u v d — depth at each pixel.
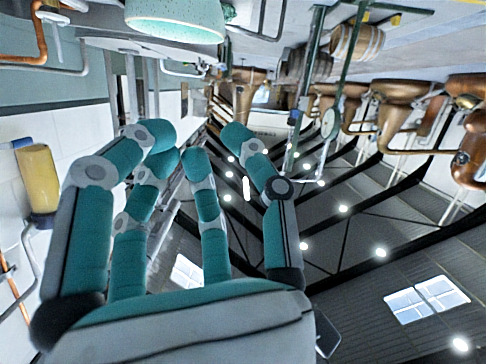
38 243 0.813
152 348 0.051
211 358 0.053
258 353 0.052
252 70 10.242
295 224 0.116
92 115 1.051
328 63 4.482
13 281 0.692
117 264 0.119
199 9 0.238
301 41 4.367
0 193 0.660
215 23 0.256
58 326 0.060
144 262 0.128
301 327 0.063
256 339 0.053
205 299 0.065
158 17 0.230
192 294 0.070
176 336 0.056
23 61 0.438
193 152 0.152
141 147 0.111
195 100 4.147
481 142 6.084
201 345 0.055
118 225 0.132
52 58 0.796
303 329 0.064
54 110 0.827
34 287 0.741
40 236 0.819
